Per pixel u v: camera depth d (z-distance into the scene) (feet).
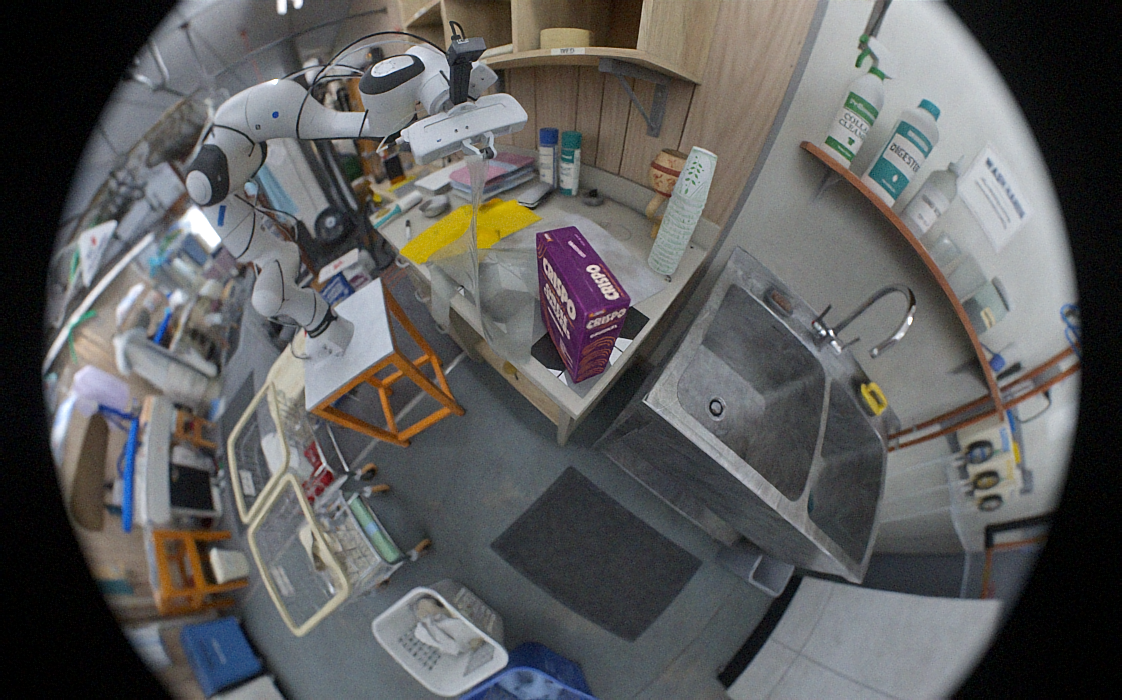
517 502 3.572
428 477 3.641
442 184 2.513
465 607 2.156
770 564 2.269
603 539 3.284
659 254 1.849
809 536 0.873
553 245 1.047
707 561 2.958
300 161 2.787
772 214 1.452
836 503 1.361
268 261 1.006
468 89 0.765
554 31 0.660
